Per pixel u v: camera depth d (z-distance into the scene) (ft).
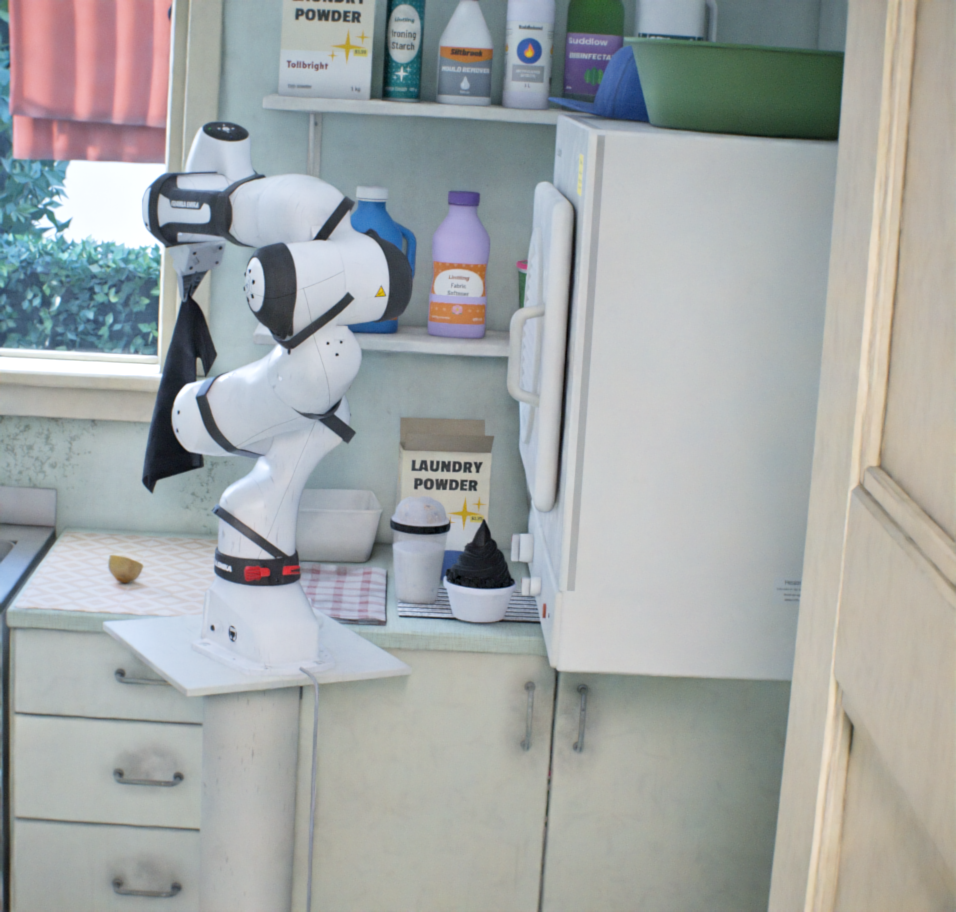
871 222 3.350
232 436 9.527
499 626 11.022
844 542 3.445
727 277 8.486
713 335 8.529
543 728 10.994
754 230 8.453
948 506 2.911
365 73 11.731
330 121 12.244
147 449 10.891
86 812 11.031
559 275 8.735
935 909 2.824
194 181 9.867
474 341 11.955
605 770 11.045
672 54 8.757
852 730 3.459
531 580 9.493
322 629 10.333
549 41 11.762
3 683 11.047
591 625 8.743
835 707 3.488
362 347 11.833
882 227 3.326
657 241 8.453
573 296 8.731
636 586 8.716
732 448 8.617
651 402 8.575
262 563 9.730
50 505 12.572
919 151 3.198
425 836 11.092
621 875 11.158
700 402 8.579
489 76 11.828
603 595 8.721
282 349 9.050
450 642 10.845
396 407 12.566
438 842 11.100
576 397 8.564
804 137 8.801
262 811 9.947
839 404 3.547
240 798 9.917
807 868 3.568
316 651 9.708
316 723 9.486
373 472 12.636
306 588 11.482
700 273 8.481
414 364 12.521
